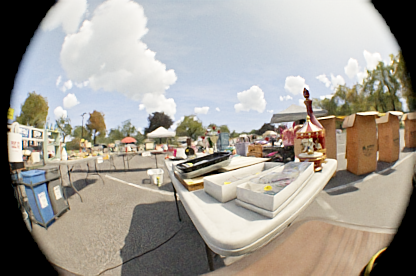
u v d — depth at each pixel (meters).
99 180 2.480
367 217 0.350
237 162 0.616
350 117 1.438
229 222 0.206
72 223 0.559
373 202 0.429
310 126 0.411
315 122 0.504
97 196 1.513
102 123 27.995
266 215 0.202
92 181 2.276
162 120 36.943
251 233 0.164
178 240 0.883
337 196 0.995
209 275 0.085
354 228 0.066
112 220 0.982
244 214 0.228
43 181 0.392
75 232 0.467
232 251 0.150
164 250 0.721
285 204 0.217
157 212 1.401
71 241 0.321
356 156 1.282
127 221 1.057
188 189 0.390
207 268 0.555
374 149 0.965
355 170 1.274
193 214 0.256
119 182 2.574
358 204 0.603
